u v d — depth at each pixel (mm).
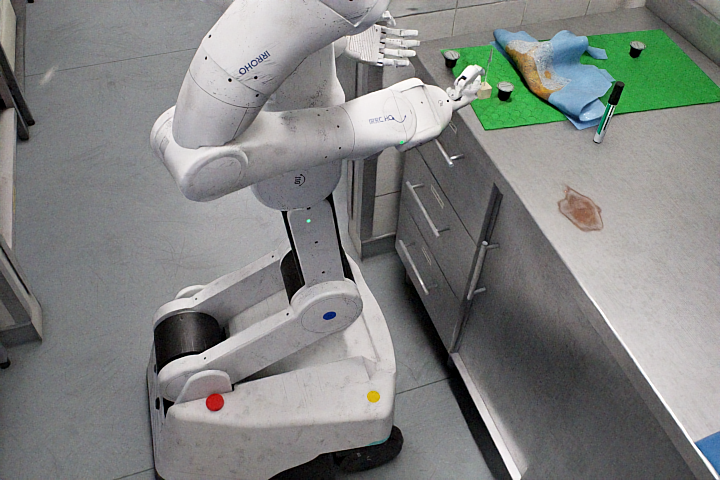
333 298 1334
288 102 932
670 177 1202
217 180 744
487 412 1660
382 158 1868
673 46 1509
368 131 881
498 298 1439
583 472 1205
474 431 1801
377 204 2012
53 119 2649
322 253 1268
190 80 675
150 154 2524
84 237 2227
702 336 964
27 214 2289
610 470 1111
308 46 660
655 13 1610
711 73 1443
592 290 1016
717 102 1369
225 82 656
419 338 2001
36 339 1933
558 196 1156
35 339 1931
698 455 841
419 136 959
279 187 1054
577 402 1168
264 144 764
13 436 1740
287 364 1584
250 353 1400
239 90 663
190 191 729
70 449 1723
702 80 1419
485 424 1638
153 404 1630
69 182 2405
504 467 1735
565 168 1208
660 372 920
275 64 656
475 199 1385
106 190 2383
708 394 899
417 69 1461
